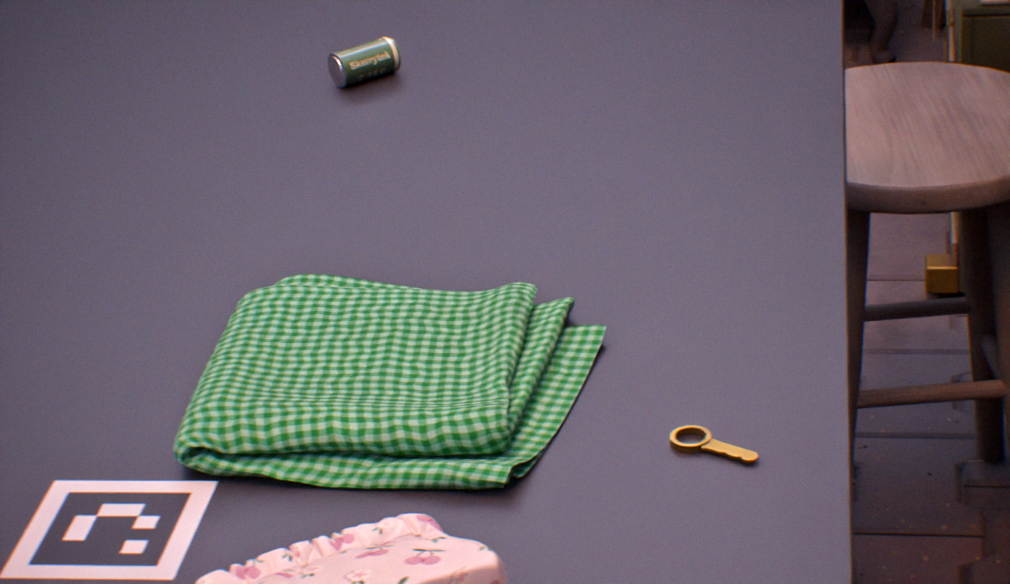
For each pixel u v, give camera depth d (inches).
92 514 44.81
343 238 55.34
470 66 65.00
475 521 43.49
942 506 96.33
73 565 43.22
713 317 50.14
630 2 68.70
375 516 43.93
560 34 66.73
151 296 53.33
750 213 54.76
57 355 51.04
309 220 56.44
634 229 54.48
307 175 58.96
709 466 44.59
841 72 62.34
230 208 57.48
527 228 55.01
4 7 72.99
